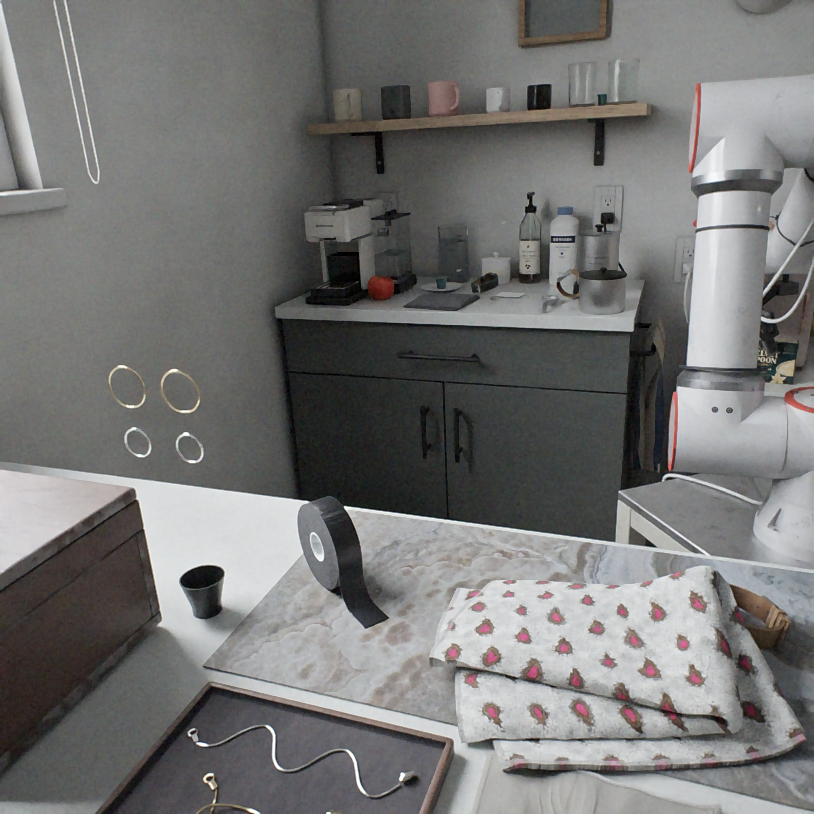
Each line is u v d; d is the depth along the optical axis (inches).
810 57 64.46
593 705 20.07
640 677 20.27
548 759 18.90
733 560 27.73
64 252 47.65
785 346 58.60
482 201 78.48
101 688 22.85
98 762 20.10
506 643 21.84
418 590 26.72
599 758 18.96
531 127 74.21
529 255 75.20
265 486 74.13
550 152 74.41
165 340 57.73
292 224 75.23
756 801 17.95
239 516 32.96
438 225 81.06
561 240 73.14
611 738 19.63
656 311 76.26
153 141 54.77
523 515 71.27
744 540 41.66
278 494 76.80
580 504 68.75
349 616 25.47
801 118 36.34
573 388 65.03
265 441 73.43
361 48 77.30
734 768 18.78
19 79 43.61
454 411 67.99
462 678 21.52
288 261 75.02
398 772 18.94
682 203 71.88
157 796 18.66
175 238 57.95
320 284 72.40
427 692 21.81
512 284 76.48
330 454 76.69
